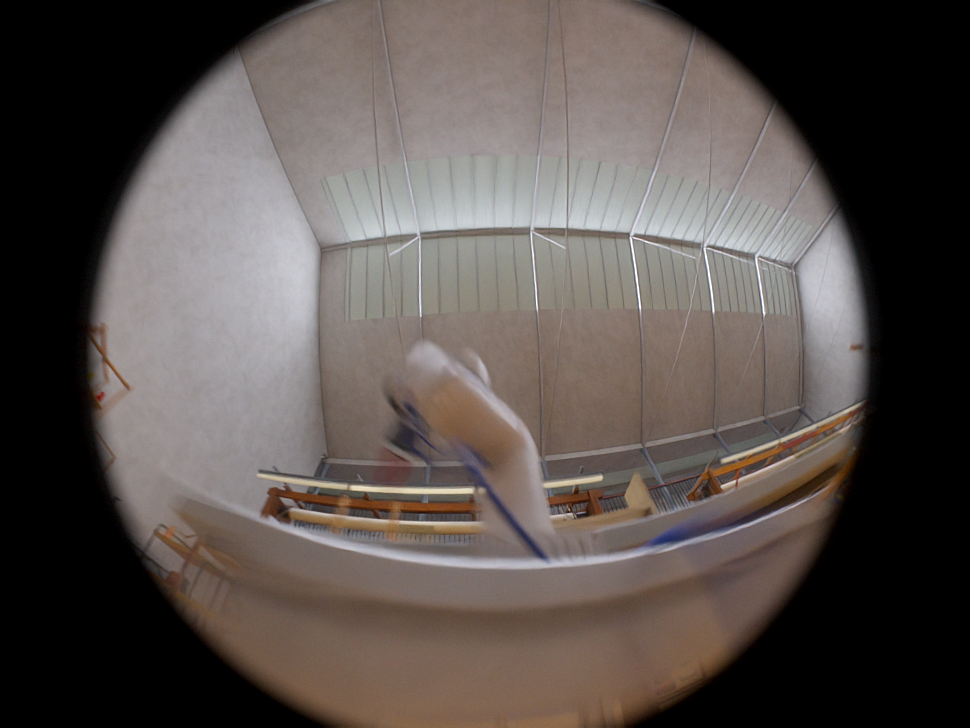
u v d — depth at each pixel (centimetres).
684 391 863.2
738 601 5.4
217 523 5.3
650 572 6.8
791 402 861.0
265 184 525.6
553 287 867.2
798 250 770.1
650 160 612.9
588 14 305.6
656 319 863.5
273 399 612.6
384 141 582.7
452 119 550.4
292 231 680.6
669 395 863.4
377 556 6.4
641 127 532.6
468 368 59.4
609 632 5.3
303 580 5.1
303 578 5.2
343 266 866.4
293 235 688.2
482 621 6.1
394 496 968.4
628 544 33.2
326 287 866.6
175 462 294.8
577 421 864.4
